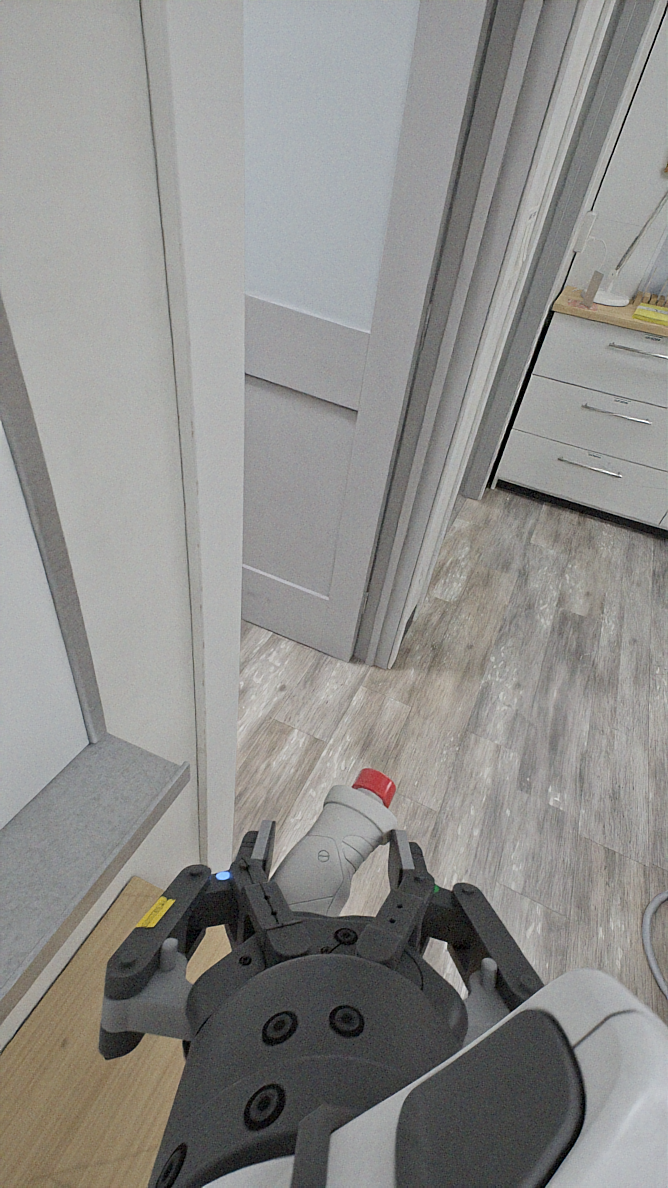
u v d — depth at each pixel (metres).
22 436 0.241
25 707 0.310
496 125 1.045
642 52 2.080
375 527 1.565
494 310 1.213
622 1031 0.085
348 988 0.145
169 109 0.267
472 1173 0.084
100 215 0.263
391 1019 0.140
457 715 1.838
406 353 1.273
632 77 1.972
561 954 1.364
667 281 2.591
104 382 0.296
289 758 1.628
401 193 1.119
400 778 1.634
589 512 2.948
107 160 0.258
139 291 0.297
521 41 0.983
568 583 2.481
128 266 0.286
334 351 1.333
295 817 1.502
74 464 0.296
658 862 1.574
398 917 0.206
